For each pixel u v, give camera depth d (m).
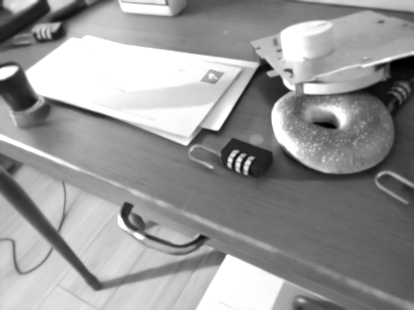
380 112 0.273
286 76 0.276
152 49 0.428
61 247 0.914
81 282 1.131
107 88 0.386
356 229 0.242
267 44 0.353
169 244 0.327
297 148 0.273
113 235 1.231
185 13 0.487
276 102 0.339
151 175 0.301
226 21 0.456
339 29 0.341
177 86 0.369
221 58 0.395
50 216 1.326
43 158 0.343
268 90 0.353
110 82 0.393
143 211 0.408
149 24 0.481
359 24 0.340
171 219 0.290
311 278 0.240
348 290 0.226
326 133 0.269
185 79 0.375
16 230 1.306
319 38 0.286
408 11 0.421
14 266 1.200
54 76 0.417
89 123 0.359
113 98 0.372
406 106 0.311
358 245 0.234
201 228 0.273
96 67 0.418
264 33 0.424
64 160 0.329
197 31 0.450
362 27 0.331
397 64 0.345
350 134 0.262
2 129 0.374
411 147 0.281
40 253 1.225
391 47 0.276
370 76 0.281
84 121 0.363
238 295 0.729
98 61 0.426
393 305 0.212
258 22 0.443
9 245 1.266
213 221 0.262
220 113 0.334
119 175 0.306
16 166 1.535
